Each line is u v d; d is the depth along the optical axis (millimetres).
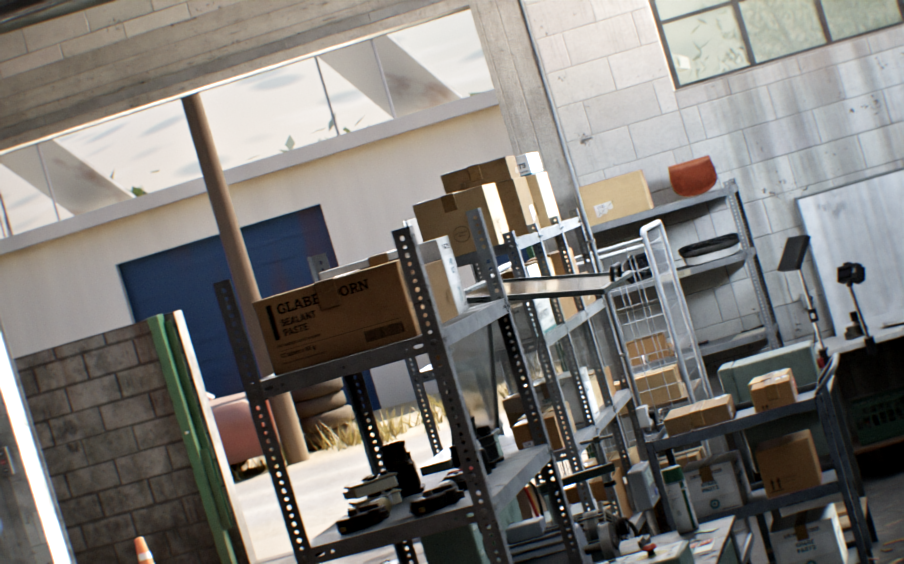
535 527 6766
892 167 13509
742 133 13638
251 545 17856
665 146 13714
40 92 14303
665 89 13688
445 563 6451
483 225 6161
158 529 17799
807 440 9804
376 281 5381
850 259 13537
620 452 9942
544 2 13763
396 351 5319
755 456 9841
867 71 13491
